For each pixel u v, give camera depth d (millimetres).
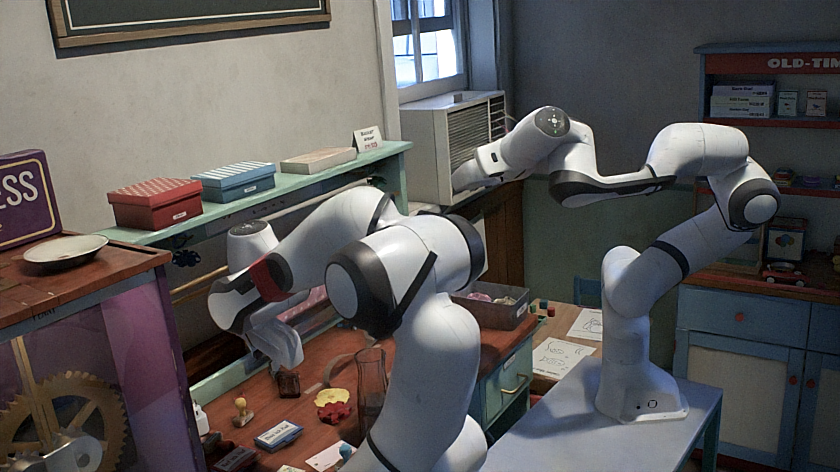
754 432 2473
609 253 1651
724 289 2374
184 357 1704
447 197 2533
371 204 893
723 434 2545
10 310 912
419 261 819
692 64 2645
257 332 1318
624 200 2969
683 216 2842
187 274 1716
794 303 2257
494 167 1414
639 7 2694
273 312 1148
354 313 803
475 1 2893
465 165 1466
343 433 1519
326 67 2057
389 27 2260
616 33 2776
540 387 2469
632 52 2762
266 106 1875
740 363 2429
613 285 1504
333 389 1701
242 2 1755
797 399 2341
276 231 1960
